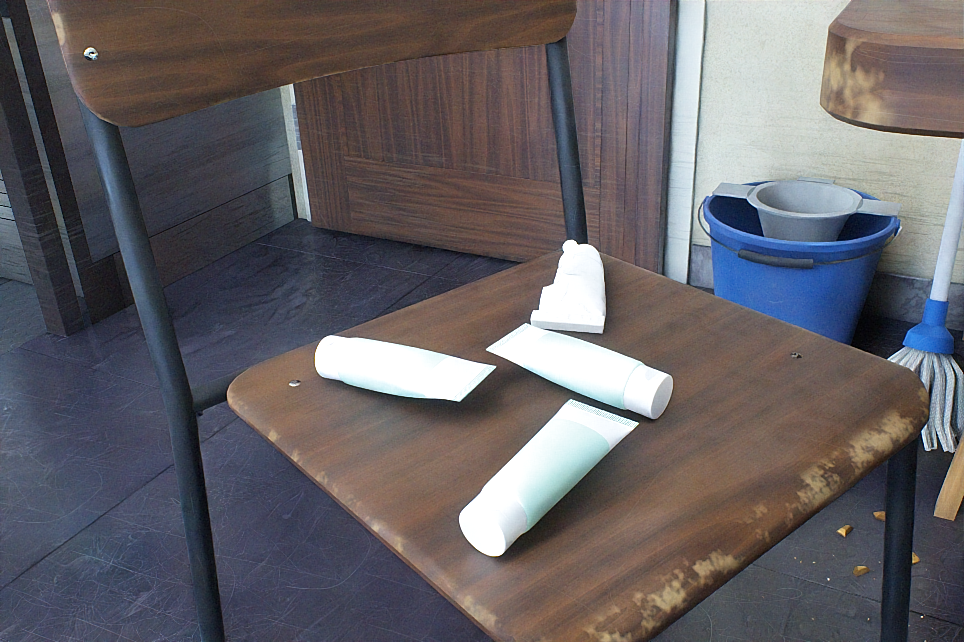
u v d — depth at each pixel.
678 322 0.748
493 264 2.017
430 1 0.775
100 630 1.088
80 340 1.769
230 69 0.673
